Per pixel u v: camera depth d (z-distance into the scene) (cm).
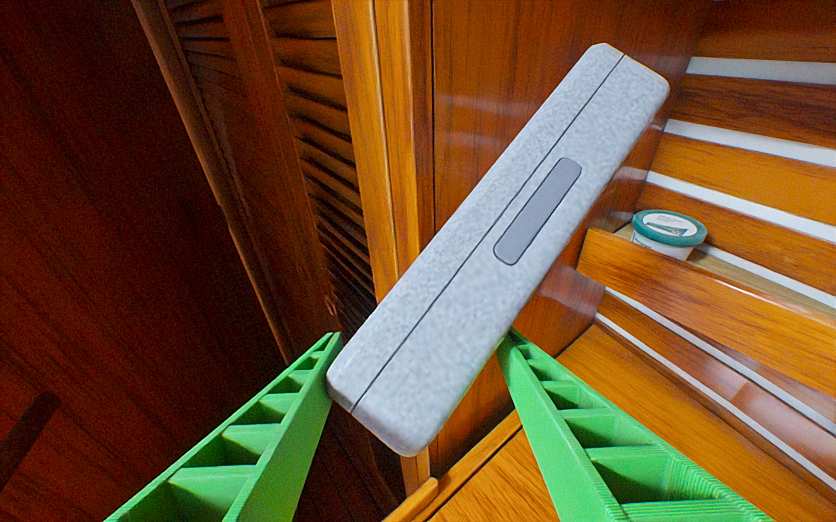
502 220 8.0
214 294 73.0
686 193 41.6
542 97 23.7
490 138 22.2
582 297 50.1
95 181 43.3
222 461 5.6
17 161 33.0
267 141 41.8
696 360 46.5
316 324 67.1
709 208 39.5
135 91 57.3
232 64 43.4
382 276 29.3
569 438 5.1
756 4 31.3
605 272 39.0
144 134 57.4
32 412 24.6
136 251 48.9
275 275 87.7
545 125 8.8
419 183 20.1
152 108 62.0
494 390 44.0
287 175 40.7
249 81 38.0
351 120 22.9
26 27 37.3
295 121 32.2
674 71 35.4
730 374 43.2
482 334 7.3
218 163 84.6
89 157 43.1
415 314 7.3
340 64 22.7
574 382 6.5
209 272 72.7
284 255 65.2
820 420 36.9
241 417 6.0
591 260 39.8
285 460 5.4
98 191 43.5
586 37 23.8
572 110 9.0
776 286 35.7
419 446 6.9
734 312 30.4
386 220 24.6
